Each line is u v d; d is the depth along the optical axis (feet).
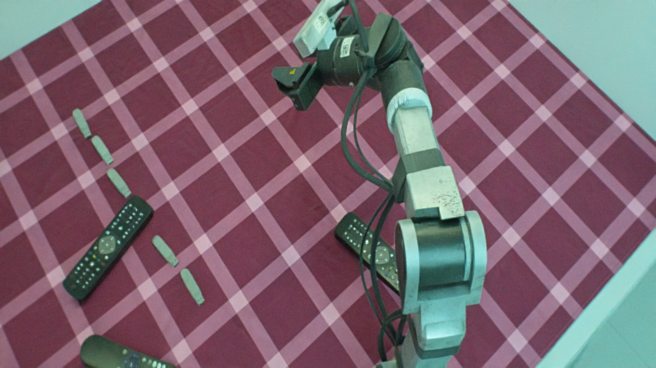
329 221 4.155
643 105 4.514
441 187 2.468
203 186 4.246
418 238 2.372
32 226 4.067
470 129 4.540
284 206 4.196
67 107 4.509
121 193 4.186
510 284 3.992
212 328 3.793
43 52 4.734
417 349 2.553
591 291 3.989
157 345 3.734
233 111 4.543
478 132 4.530
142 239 4.050
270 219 4.147
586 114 4.637
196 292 3.867
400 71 2.801
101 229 4.073
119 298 3.861
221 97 4.597
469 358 3.762
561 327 3.872
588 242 4.149
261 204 4.197
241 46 4.829
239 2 5.042
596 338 6.488
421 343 2.497
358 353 3.752
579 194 4.317
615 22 4.434
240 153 4.378
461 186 4.315
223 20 4.946
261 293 3.906
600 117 4.629
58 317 3.794
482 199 4.273
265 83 4.671
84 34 4.830
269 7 5.028
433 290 2.464
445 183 2.480
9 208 4.121
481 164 4.404
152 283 3.913
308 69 3.235
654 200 4.315
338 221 4.158
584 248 4.128
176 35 4.858
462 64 4.821
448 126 4.546
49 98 4.540
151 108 4.530
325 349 3.757
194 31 4.883
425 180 2.488
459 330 2.470
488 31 4.987
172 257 3.972
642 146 4.521
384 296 3.925
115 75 4.657
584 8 4.592
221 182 4.265
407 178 2.505
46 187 4.202
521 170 4.392
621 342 6.478
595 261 4.087
